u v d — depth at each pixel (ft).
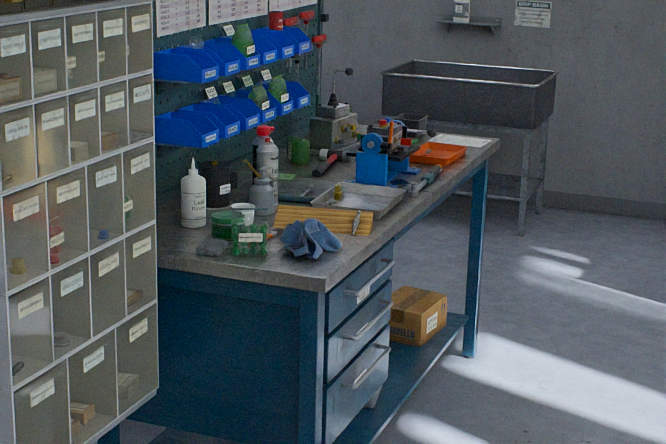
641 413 13.677
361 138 11.866
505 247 20.037
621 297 17.669
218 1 11.716
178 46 11.089
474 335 15.021
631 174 22.026
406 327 13.878
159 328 10.056
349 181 11.899
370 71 23.408
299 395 9.511
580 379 14.600
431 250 19.749
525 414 13.564
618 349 15.613
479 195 14.510
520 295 17.632
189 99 11.407
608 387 14.383
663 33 21.163
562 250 19.956
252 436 9.990
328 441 9.872
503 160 22.870
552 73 21.545
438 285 17.981
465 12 22.032
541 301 17.394
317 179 12.163
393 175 12.346
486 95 20.213
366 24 23.186
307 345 9.363
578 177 22.412
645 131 21.727
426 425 13.211
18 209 7.458
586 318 16.738
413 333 13.853
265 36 12.096
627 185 22.107
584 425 13.322
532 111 19.997
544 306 17.184
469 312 14.962
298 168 12.625
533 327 16.328
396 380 12.886
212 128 10.908
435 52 22.815
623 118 21.814
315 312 9.258
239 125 11.316
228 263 9.340
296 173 12.398
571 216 22.120
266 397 9.836
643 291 17.969
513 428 13.197
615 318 16.771
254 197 10.701
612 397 14.096
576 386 14.386
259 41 11.990
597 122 22.010
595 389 14.313
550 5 21.766
